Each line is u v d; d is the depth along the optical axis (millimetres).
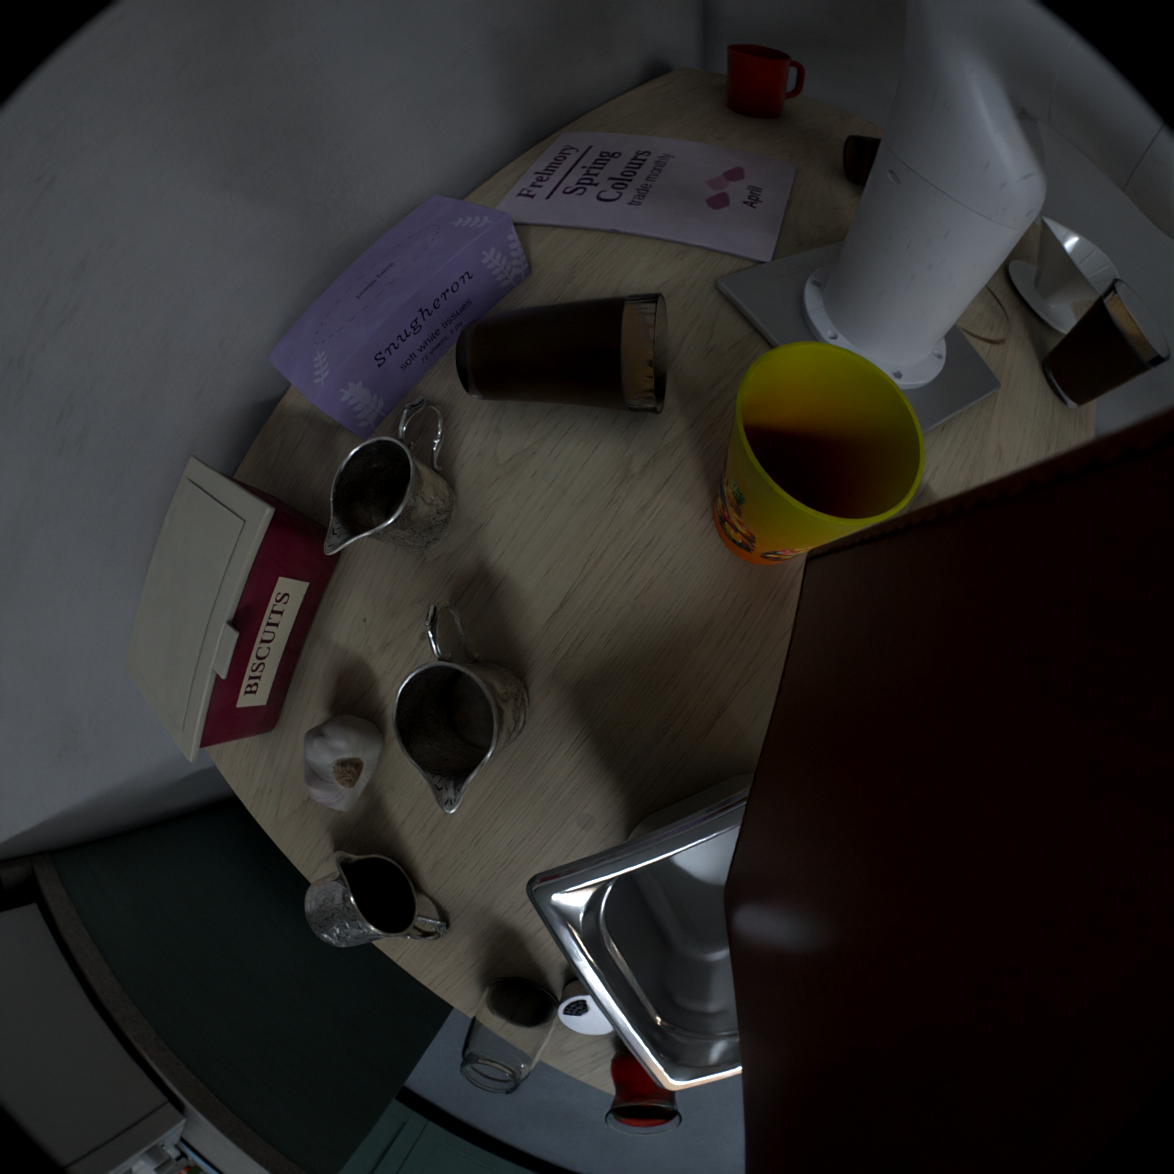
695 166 292
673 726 260
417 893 278
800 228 273
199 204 159
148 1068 149
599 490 281
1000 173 65
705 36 290
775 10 182
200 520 233
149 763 418
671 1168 757
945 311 166
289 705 311
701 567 266
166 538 241
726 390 272
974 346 237
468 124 275
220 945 381
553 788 269
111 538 265
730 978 205
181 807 514
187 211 155
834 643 69
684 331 282
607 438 284
